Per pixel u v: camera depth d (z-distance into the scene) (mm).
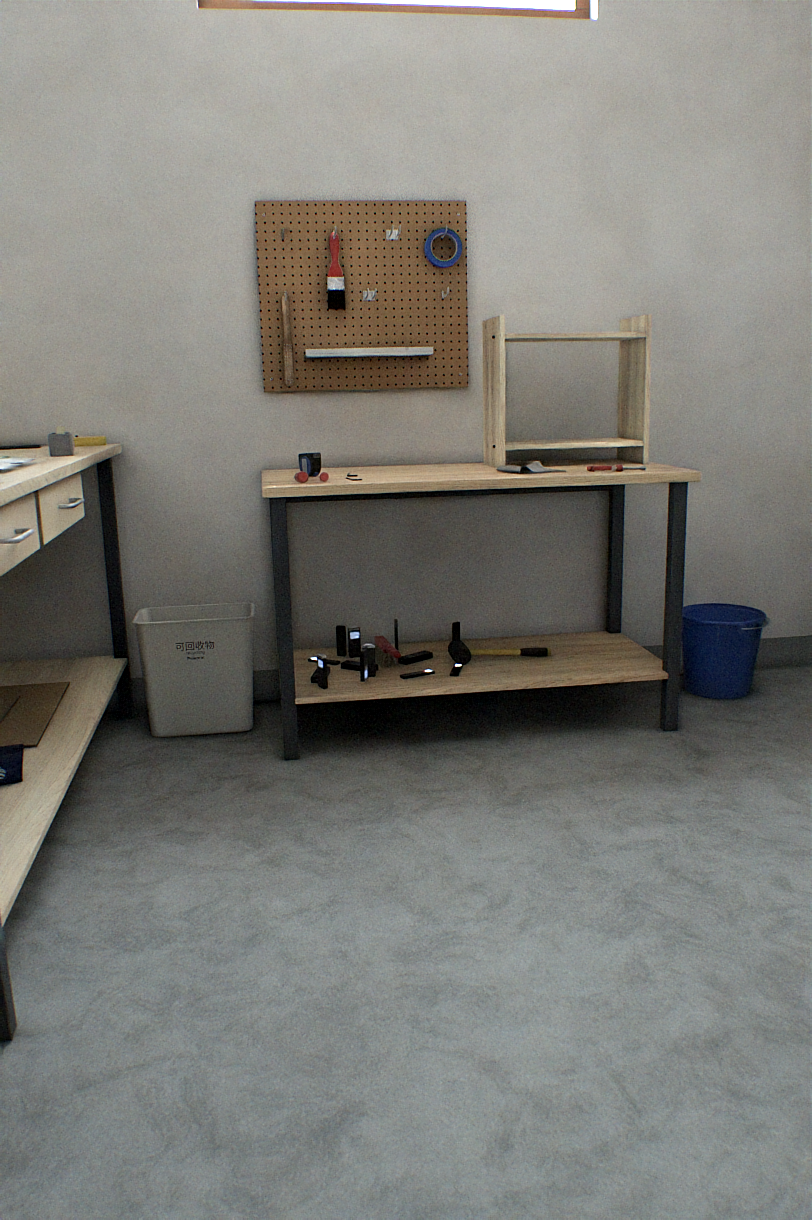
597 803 2357
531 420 3117
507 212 2964
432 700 3171
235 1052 1488
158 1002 1617
